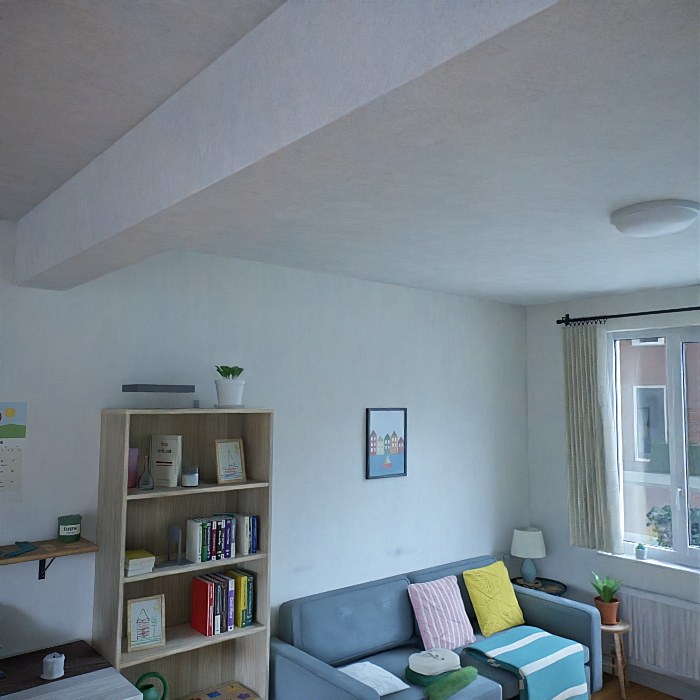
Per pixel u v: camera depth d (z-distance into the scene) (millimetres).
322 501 3751
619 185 2261
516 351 5027
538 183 2242
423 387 4341
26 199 2477
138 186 1751
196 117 1499
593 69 925
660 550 4351
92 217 2030
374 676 3163
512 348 4996
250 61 1320
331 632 3386
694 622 4014
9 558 2480
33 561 2762
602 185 2261
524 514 4982
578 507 4646
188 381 3253
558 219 2684
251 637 3224
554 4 775
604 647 4511
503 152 1964
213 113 1434
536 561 4952
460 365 4595
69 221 2211
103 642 2784
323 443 3777
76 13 1280
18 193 2405
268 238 3032
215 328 3365
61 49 1412
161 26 1319
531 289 4370
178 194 1553
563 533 4790
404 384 4228
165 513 3130
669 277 3924
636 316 4454
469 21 873
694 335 4234
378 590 3646
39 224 2504
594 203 2466
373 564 3976
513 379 4984
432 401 4390
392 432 4113
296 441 3655
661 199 2416
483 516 4669
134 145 1788
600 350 4513
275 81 1242
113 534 2770
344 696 2804
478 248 3201
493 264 3575
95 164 2032
